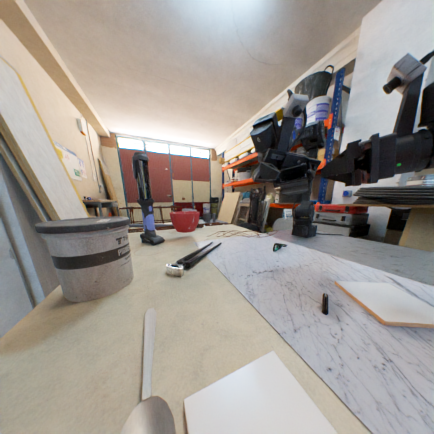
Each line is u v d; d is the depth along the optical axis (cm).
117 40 177.3
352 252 57.3
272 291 27.1
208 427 10.6
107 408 12.1
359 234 153.4
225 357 16.0
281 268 36.1
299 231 81.9
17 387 13.5
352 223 149.5
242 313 22.1
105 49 187.8
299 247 51.8
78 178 262.2
